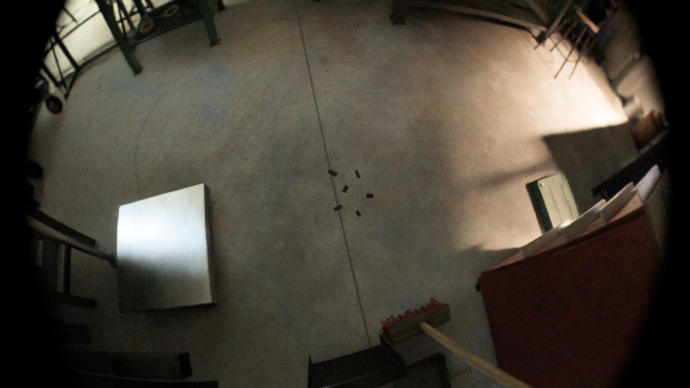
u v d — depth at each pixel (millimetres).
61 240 487
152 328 778
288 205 1045
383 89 1331
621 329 301
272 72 1309
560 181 1184
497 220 1116
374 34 1516
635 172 910
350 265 982
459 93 1398
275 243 983
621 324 304
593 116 1642
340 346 865
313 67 1346
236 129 1155
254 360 808
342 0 1653
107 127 1091
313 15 1545
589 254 425
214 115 1175
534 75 1644
